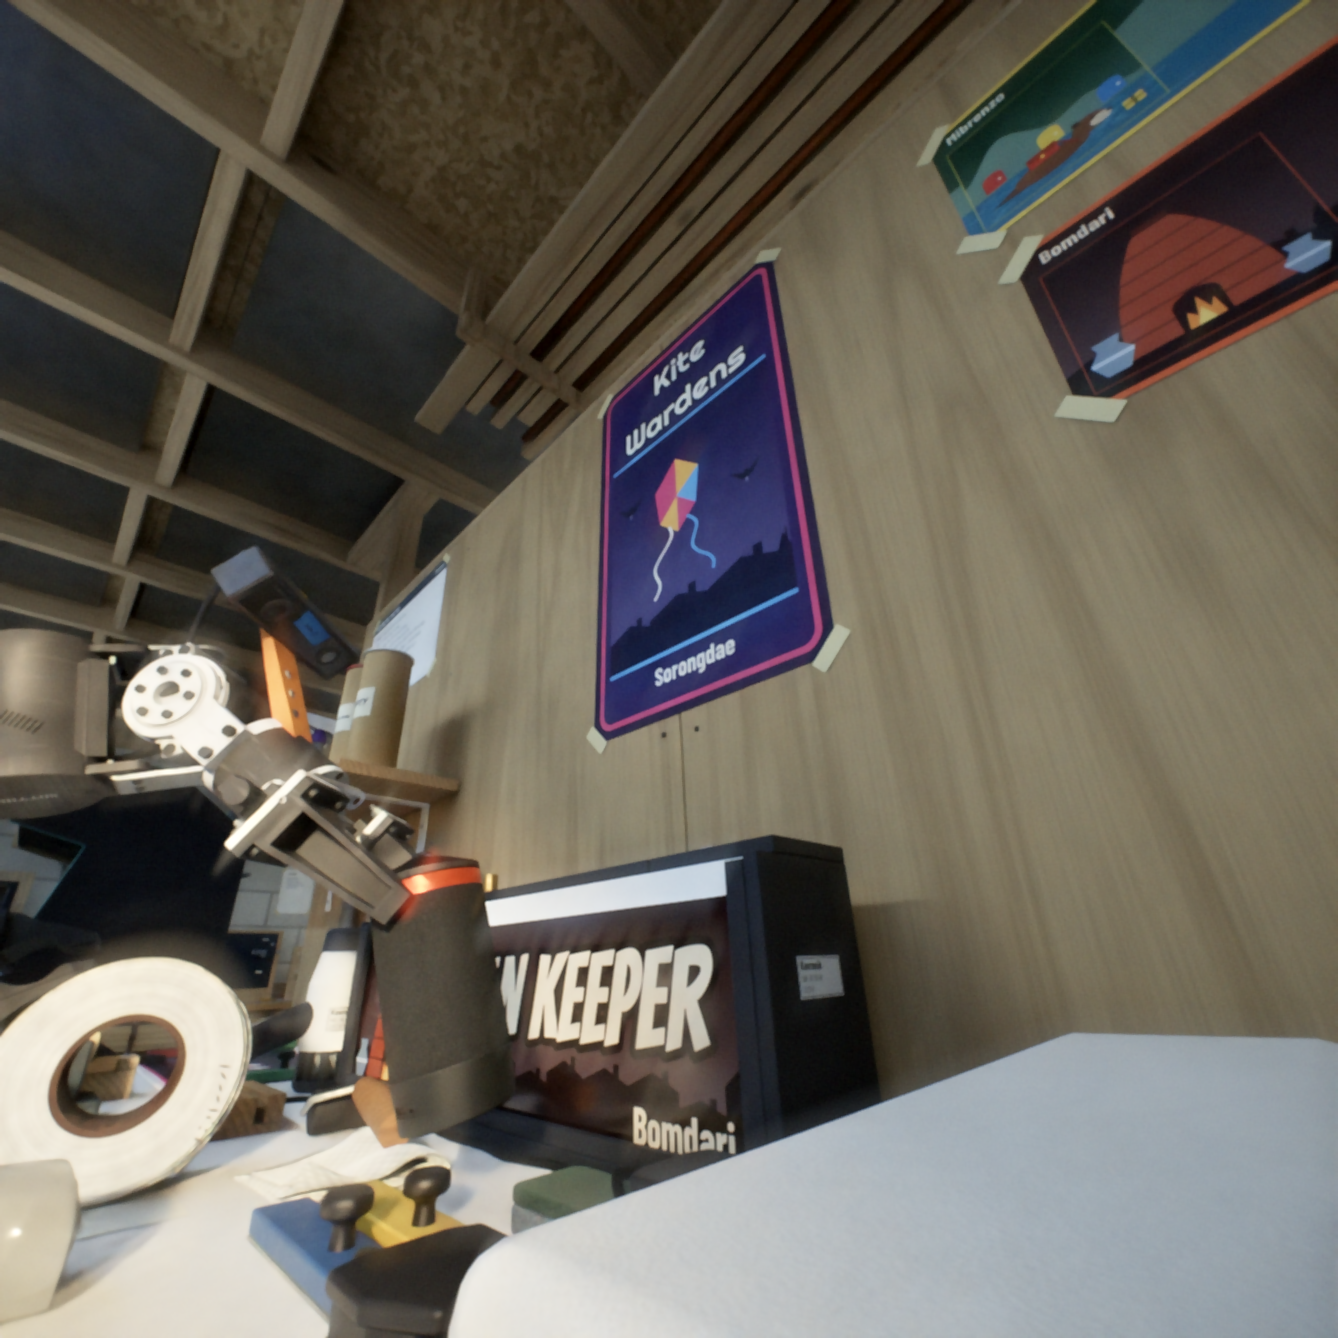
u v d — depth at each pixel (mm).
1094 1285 56
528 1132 460
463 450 1873
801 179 1095
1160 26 501
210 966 2149
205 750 335
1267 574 356
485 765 992
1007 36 624
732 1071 364
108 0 978
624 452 954
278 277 1385
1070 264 502
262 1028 729
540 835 823
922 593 517
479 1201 370
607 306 1299
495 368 1433
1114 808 378
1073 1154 93
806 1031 360
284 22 1043
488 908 618
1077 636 421
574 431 1111
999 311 539
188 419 1644
